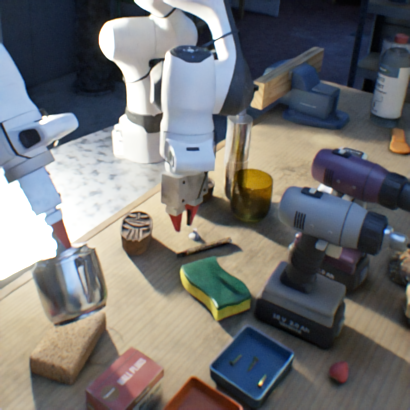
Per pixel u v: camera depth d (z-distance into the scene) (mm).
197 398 712
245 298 847
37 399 706
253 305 870
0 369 745
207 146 878
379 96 1463
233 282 876
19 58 3787
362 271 903
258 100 1401
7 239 1194
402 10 2841
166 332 814
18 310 843
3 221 1252
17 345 783
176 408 697
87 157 1532
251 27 5567
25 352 772
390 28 3275
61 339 759
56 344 751
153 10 1342
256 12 6091
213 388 706
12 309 844
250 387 730
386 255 995
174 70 866
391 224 1082
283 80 1469
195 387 723
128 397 659
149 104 1462
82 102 3723
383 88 1448
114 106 3683
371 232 711
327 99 1451
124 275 922
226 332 819
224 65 972
